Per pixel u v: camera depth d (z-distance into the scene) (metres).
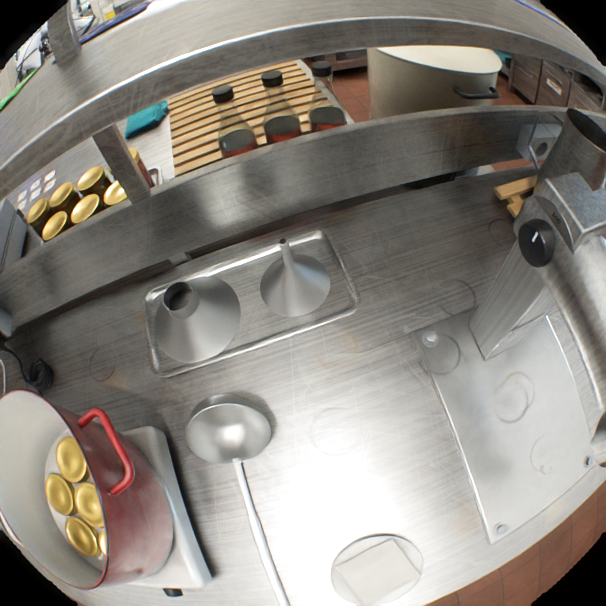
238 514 0.417
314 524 0.403
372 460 0.436
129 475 0.259
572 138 0.368
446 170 0.603
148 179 0.666
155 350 0.533
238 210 0.550
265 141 0.692
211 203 0.520
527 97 2.007
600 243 0.218
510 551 0.331
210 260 0.601
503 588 0.825
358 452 0.443
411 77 0.719
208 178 0.478
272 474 0.441
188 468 0.452
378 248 0.576
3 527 0.335
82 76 0.173
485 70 0.646
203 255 0.641
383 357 0.497
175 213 0.511
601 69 0.174
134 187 0.443
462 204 0.601
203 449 0.438
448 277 0.540
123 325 0.565
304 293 0.526
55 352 0.557
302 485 0.430
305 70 0.871
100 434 0.324
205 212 0.531
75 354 0.551
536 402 0.422
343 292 0.545
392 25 0.156
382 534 0.386
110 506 0.244
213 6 0.200
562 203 0.226
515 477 0.380
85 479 0.370
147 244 0.542
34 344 0.571
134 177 0.429
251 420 0.466
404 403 0.465
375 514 0.401
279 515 0.413
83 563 0.292
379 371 0.489
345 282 0.550
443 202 0.607
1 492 0.244
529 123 0.528
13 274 0.459
